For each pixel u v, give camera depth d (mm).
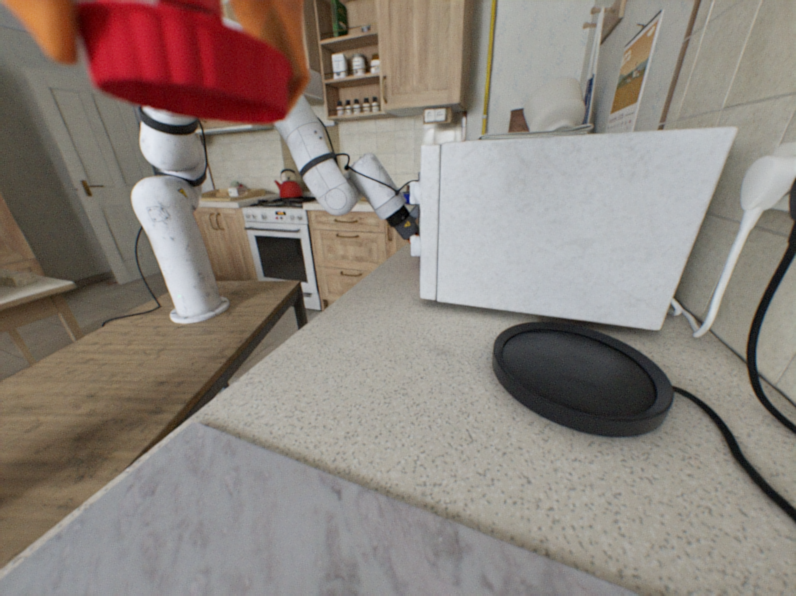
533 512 219
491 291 476
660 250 375
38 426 409
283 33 112
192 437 285
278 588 181
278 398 334
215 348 571
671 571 185
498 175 408
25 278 1134
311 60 1926
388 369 375
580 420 274
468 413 306
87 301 2804
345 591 179
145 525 216
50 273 2949
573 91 512
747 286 377
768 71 386
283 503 226
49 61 2783
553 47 1709
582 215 390
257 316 687
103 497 235
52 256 2948
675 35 662
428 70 1687
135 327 658
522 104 1864
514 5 1699
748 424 282
